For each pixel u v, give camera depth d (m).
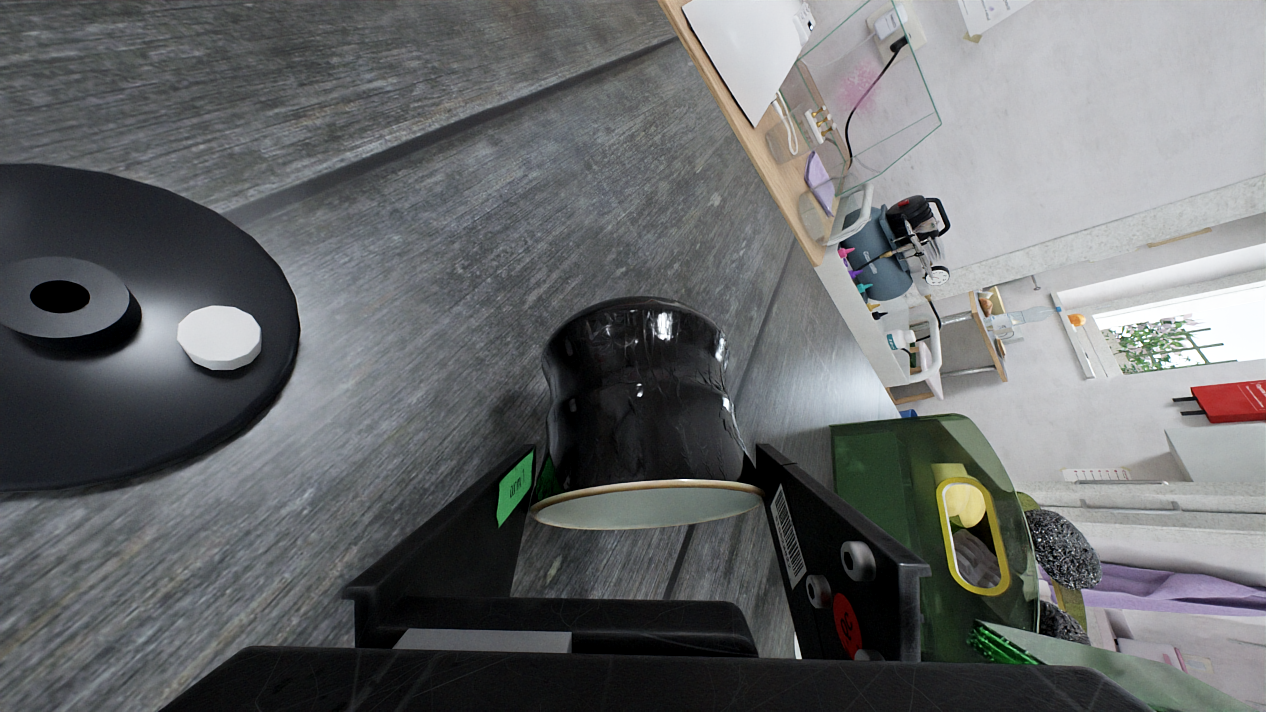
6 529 0.103
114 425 0.109
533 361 0.219
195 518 0.124
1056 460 2.016
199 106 0.150
